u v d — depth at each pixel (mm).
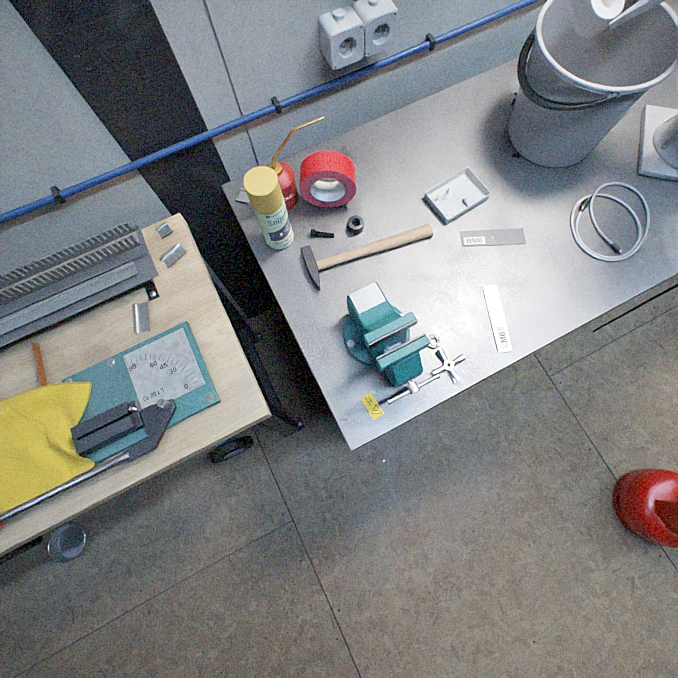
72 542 1565
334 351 863
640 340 1777
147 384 862
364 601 1502
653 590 1506
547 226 944
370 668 1443
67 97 705
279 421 1280
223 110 865
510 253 925
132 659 1458
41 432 848
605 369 1742
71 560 1513
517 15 1027
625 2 839
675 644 1459
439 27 944
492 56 1109
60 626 1490
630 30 865
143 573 1535
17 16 590
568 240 933
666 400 1702
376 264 919
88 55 664
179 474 1635
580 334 1787
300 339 871
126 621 1491
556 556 1539
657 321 1801
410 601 1500
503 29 1044
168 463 830
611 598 1499
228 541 1563
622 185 970
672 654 1451
